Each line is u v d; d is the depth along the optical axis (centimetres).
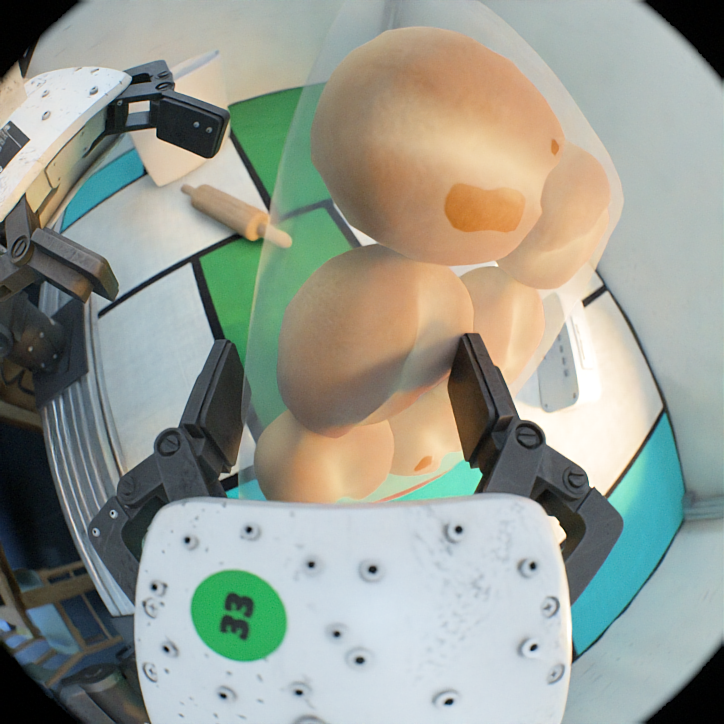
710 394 25.3
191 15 21.4
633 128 20.6
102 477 23.6
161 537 5.2
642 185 25.9
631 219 31.4
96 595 75.7
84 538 20.1
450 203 6.8
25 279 6.1
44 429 23.0
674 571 21.3
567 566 5.6
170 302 34.0
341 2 32.4
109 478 23.1
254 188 40.9
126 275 34.8
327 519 5.9
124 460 27.2
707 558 15.3
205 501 6.1
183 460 7.4
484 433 9.0
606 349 37.7
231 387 10.6
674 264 26.8
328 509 6.1
